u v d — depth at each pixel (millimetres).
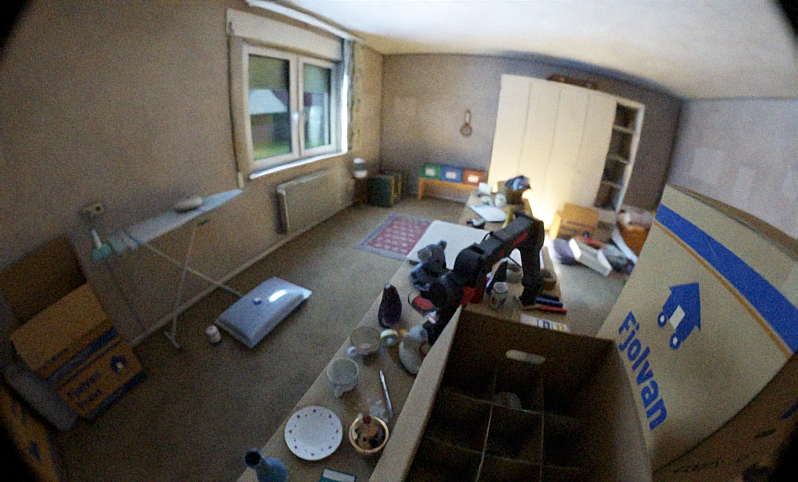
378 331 716
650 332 486
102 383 727
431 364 447
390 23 2344
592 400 378
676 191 471
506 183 2347
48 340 447
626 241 2650
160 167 1295
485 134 3834
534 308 892
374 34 2745
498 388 550
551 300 911
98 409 659
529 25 1885
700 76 1299
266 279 2159
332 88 3016
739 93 1047
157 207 1334
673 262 456
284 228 2642
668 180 2722
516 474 331
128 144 1028
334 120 3255
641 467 171
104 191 938
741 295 216
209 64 1395
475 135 3901
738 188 1313
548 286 992
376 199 3978
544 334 442
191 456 734
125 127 975
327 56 2627
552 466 286
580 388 446
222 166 1813
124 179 1057
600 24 1386
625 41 1483
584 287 2230
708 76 1197
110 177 960
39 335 408
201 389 1094
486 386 541
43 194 555
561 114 2793
